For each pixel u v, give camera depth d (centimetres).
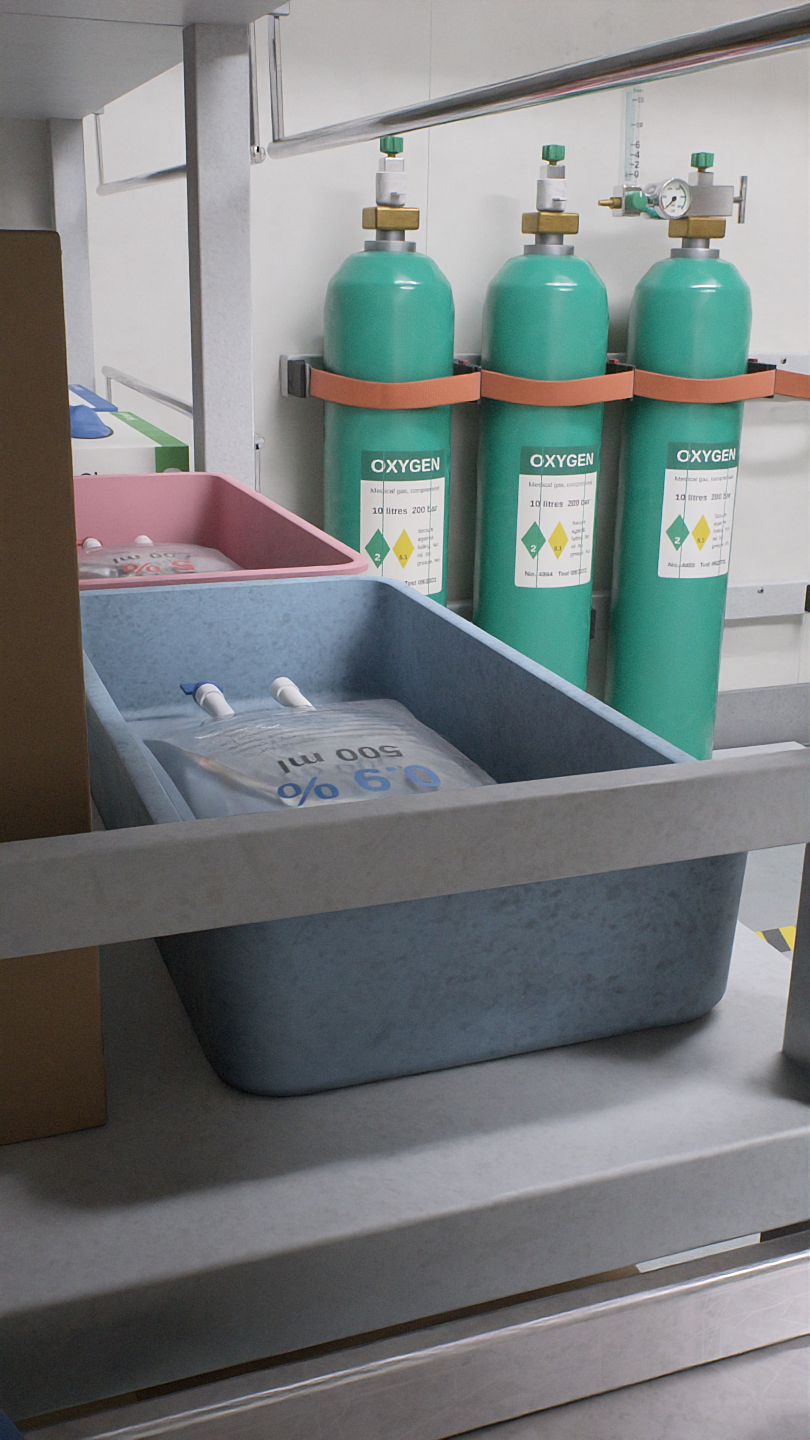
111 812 46.7
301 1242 29.5
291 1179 31.4
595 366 166.1
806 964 35.5
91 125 155.3
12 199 154.7
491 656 52.4
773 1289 29.0
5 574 28.5
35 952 26.4
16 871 25.8
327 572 64.8
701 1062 36.4
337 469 162.8
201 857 27.0
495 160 172.3
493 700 52.4
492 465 170.0
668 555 177.7
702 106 179.6
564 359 163.5
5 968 31.1
